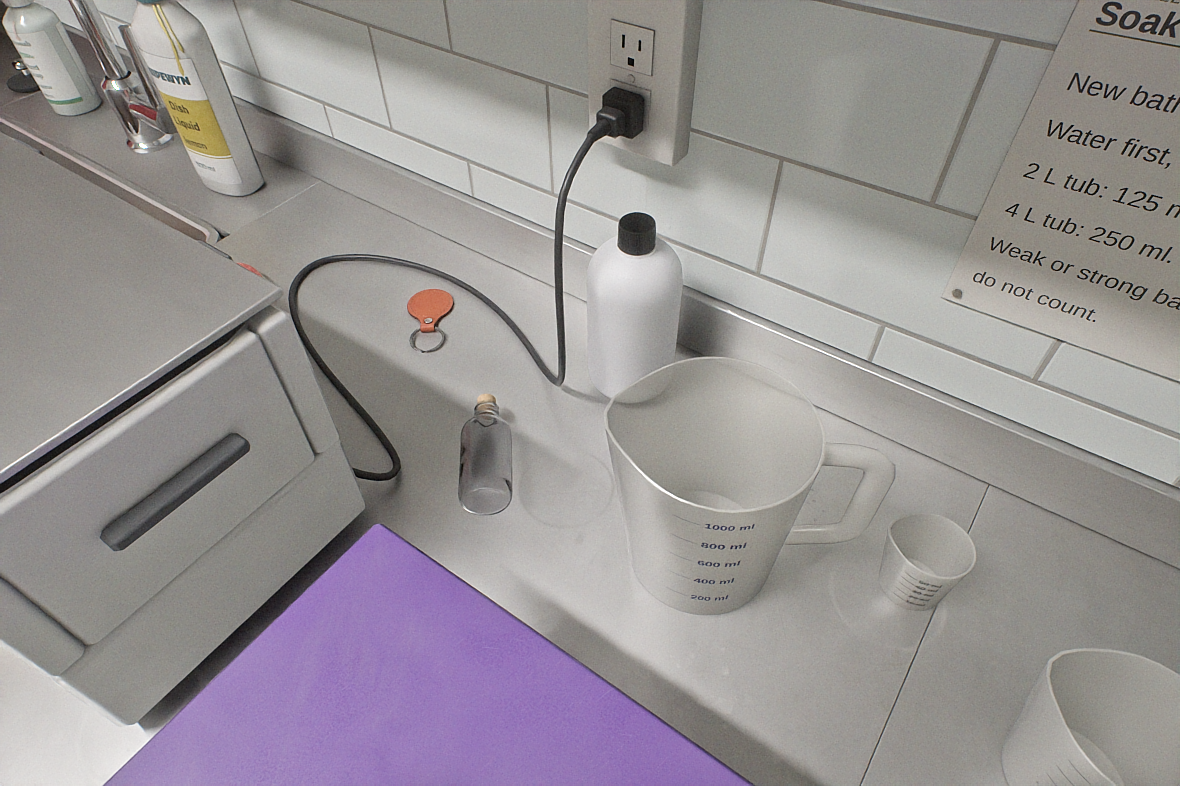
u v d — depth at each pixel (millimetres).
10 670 487
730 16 465
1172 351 433
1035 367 491
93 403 349
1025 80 394
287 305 720
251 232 801
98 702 418
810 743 444
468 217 740
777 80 472
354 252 774
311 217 817
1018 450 529
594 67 521
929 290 501
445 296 719
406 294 727
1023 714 454
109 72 856
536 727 325
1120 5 352
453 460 590
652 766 314
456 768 315
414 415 623
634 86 509
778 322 596
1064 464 514
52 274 414
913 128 442
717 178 545
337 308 716
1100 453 502
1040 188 420
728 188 544
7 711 469
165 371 366
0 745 456
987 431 534
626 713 328
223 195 849
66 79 947
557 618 500
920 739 445
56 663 381
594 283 539
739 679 470
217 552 440
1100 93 377
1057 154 404
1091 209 411
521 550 535
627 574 520
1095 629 488
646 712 329
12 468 327
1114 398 473
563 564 527
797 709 457
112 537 363
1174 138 371
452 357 668
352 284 739
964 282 480
